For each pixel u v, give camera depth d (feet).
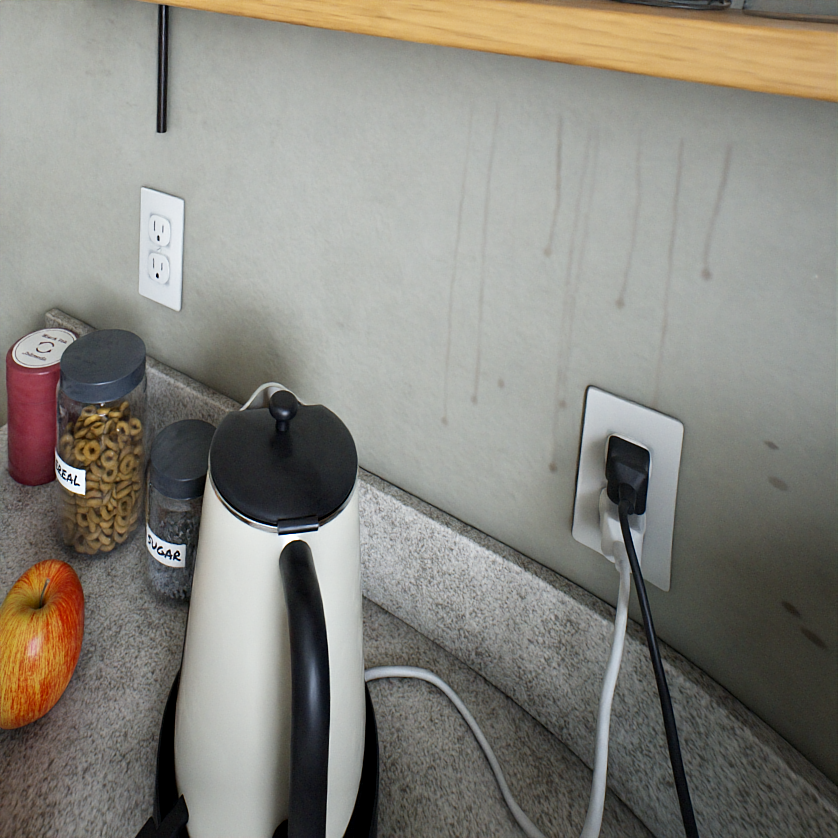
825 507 1.500
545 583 1.769
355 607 1.501
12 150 2.917
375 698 1.812
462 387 1.899
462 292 1.871
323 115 2.057
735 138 1.495
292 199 2.151
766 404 1.521
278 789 1.389
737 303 1.525
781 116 1.449
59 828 1.585
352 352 2.085
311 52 2.058
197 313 2.424
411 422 1.998
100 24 2.550
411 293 1.956
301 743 1.160
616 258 1.649
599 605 1.730
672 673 1.633
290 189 2.152
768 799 1.582
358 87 1.982
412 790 1.656
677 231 1.573
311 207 2.115
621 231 1.637
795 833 1.571
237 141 2.251
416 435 1.993
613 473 1.592
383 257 1.993
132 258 2.580
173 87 2.383
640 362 1.644
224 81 2.256
